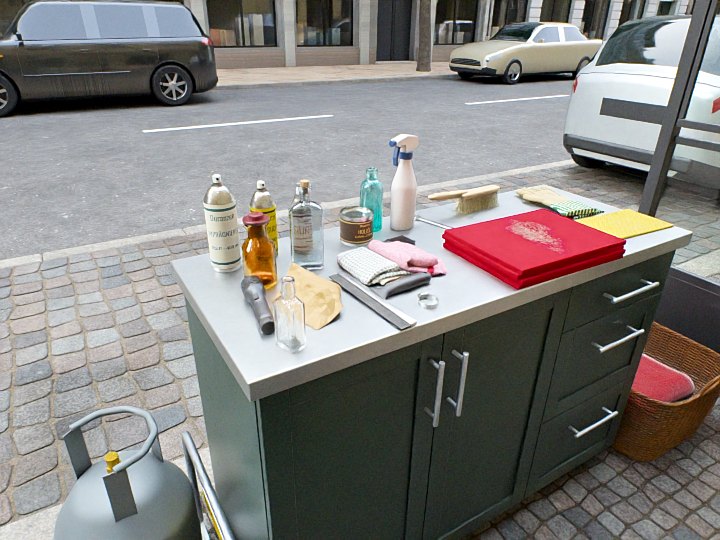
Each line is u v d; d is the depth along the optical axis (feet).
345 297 3.410
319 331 3.034
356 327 3.079
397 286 3.428
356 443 3.381
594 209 4.900
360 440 3.391
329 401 3.086
